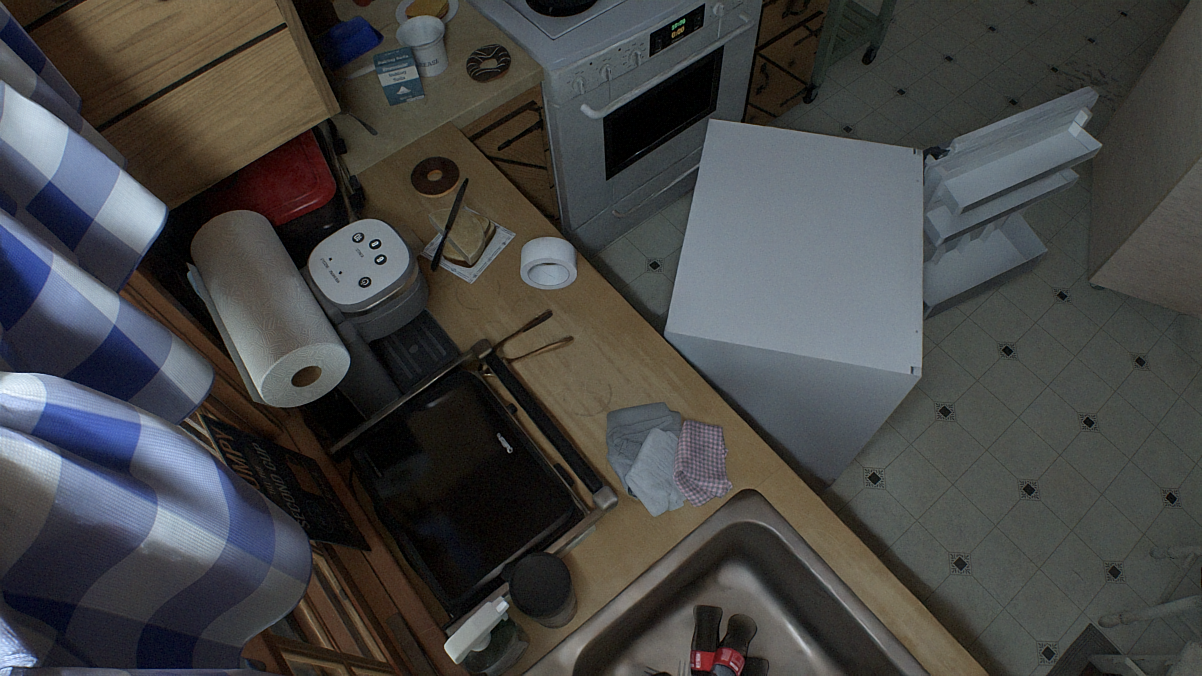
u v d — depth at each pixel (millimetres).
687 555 1134
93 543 217
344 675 778
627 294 2447
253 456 965
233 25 863
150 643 266
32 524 192
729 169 1623
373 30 1772
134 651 255
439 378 1181
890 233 1521
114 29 768
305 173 1201
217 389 1014
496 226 1467
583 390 1283
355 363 1076
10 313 272
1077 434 2135
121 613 246
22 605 199
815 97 2829
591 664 1183
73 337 304
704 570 1292
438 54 1648
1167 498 2020
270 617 339
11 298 271
